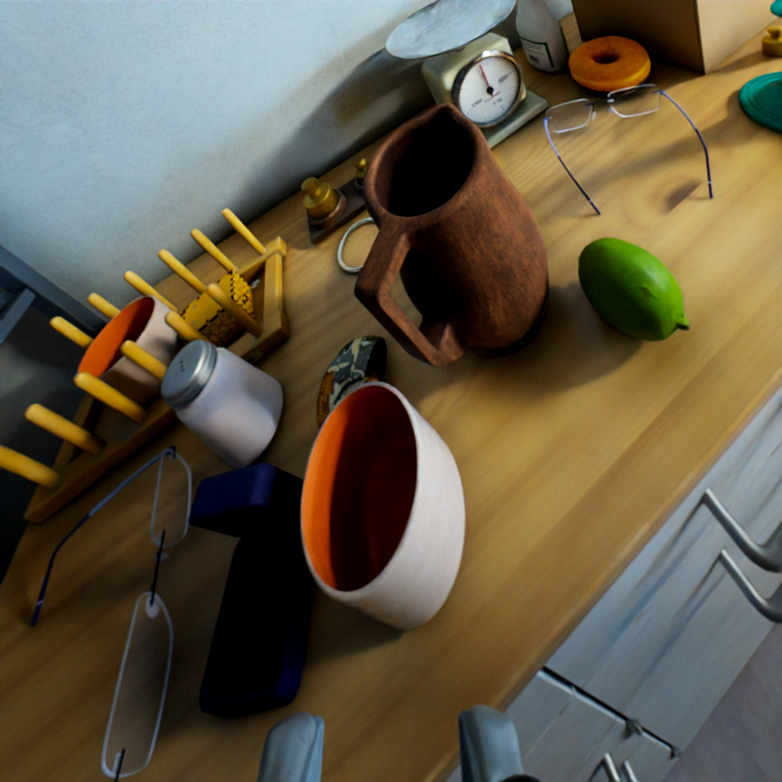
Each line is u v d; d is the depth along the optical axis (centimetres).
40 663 24.3
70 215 47.7
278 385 32.4
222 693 19.3
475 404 26.3
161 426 33.9
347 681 18.9
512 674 17.2
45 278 46.4
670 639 29.5
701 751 48.6
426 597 18.3
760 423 24.9
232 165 54.2
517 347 27.3
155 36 46.6
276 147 56.1
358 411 24.2
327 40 55.2
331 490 22.1
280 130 55.7
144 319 41.2
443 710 17.2
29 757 21.1
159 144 49.8
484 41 47.8
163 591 24.7
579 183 38.2
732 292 25.6
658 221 31.7
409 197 32.2
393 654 19.0
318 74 56.0
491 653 17.9
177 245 53.9
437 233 22.2
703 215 30.6
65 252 48.5
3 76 41.9
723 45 43.5
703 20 40.9
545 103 49.5
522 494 21.8
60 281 49.1
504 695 17.0
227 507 21.3
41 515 31.5
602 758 30.2
